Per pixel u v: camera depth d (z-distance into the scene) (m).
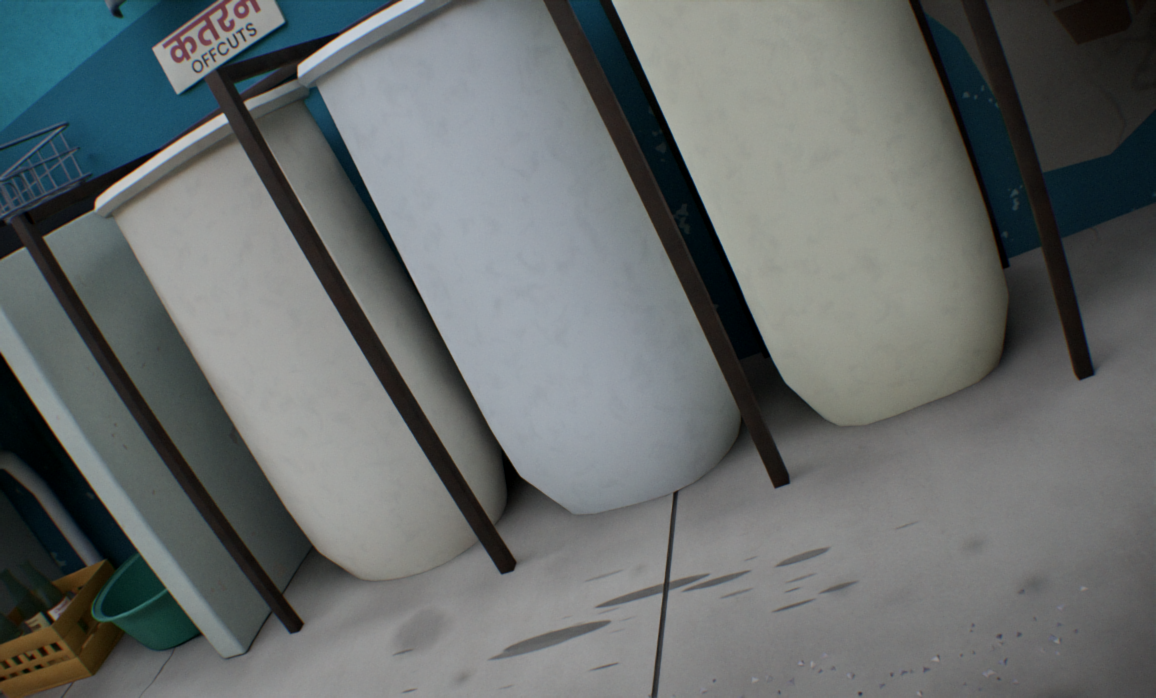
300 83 1.088
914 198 0.951
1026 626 0.709
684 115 0.983
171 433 1.358
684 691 0.851
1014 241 1.287
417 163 1.015
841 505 0.991
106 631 1.606
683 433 1.134
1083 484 0.818
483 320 1.101
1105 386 0.926
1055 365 1.010
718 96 0.945
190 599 1.299
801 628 0.851
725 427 1.188
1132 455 0.813
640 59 0.981
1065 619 0.692
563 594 1.098
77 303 1.128
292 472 1.244
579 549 1.173
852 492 1.002
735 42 0.908
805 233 0.988
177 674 1.381
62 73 1.382
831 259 0.995
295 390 1.179
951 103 1.185
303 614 1.370
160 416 1.348
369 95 0.992
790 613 0.878
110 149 1.435
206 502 1.241
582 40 0.880
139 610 1.407
